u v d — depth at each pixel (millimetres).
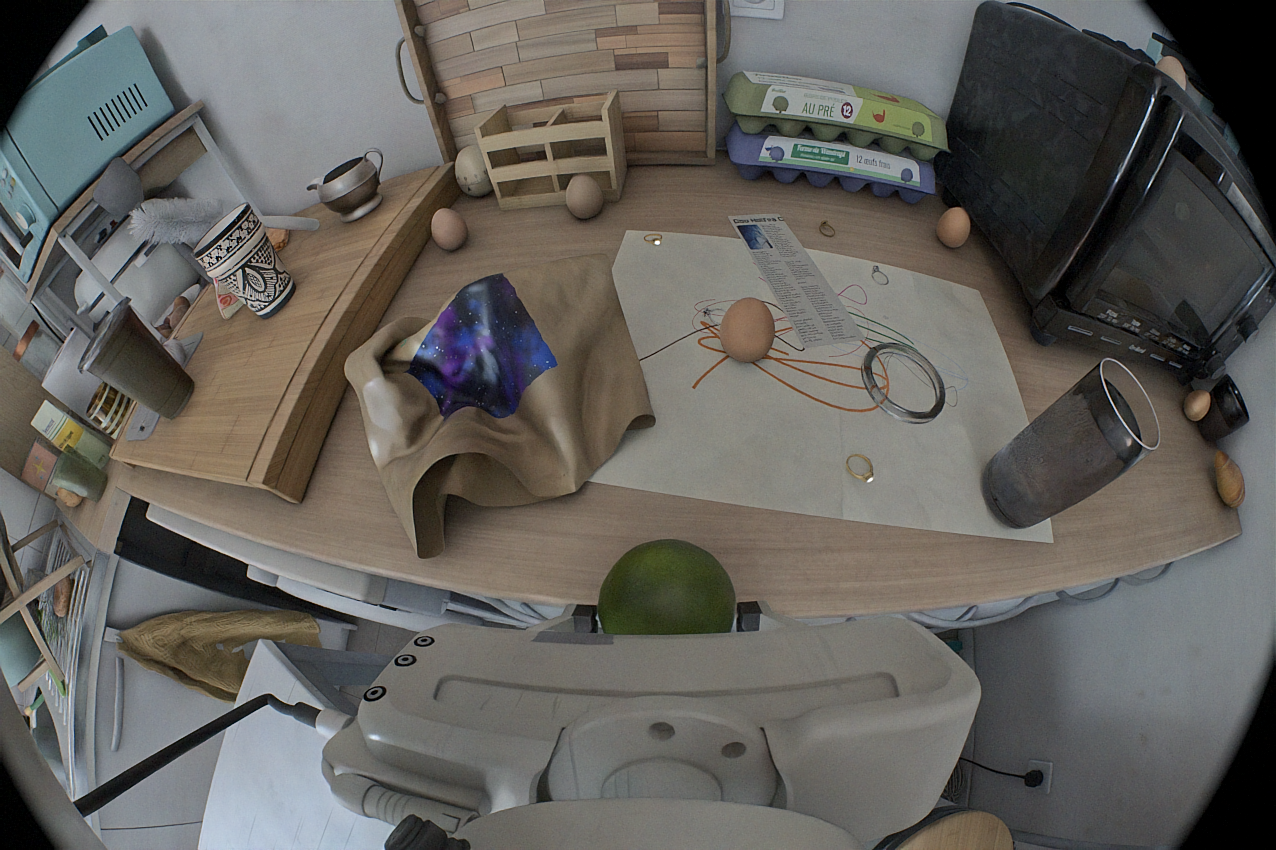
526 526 270
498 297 263
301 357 313
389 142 513
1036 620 606
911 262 364
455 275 416
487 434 270
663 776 80
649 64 391
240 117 395
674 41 359
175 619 474
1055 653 515
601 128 367
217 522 298
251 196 556
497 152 423
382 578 356
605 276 291
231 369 330
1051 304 250
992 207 309
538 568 255
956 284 344
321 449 323
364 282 357
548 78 417
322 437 322
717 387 306
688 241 398
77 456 334
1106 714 311
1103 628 396
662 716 82
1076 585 198
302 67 354
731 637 137
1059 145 176
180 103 311
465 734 88
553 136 379
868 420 279
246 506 303
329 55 350
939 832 294
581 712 103
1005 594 202
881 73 348
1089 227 177
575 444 265
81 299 328
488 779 80
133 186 247
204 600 572
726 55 355
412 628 582
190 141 364
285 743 213
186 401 318
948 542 228
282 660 253
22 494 290
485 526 273
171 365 291
